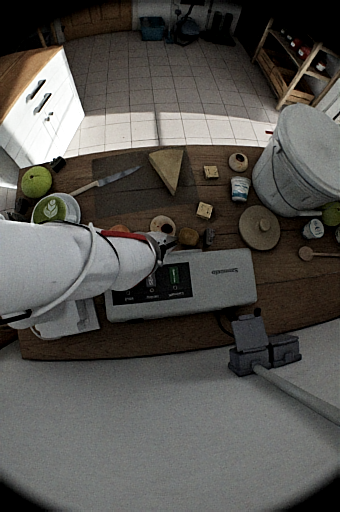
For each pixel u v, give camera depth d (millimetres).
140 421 272
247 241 663
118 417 285
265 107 1812
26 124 1038
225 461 166
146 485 141
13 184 1482
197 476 149
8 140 950
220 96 1790
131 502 118
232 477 139
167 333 641
